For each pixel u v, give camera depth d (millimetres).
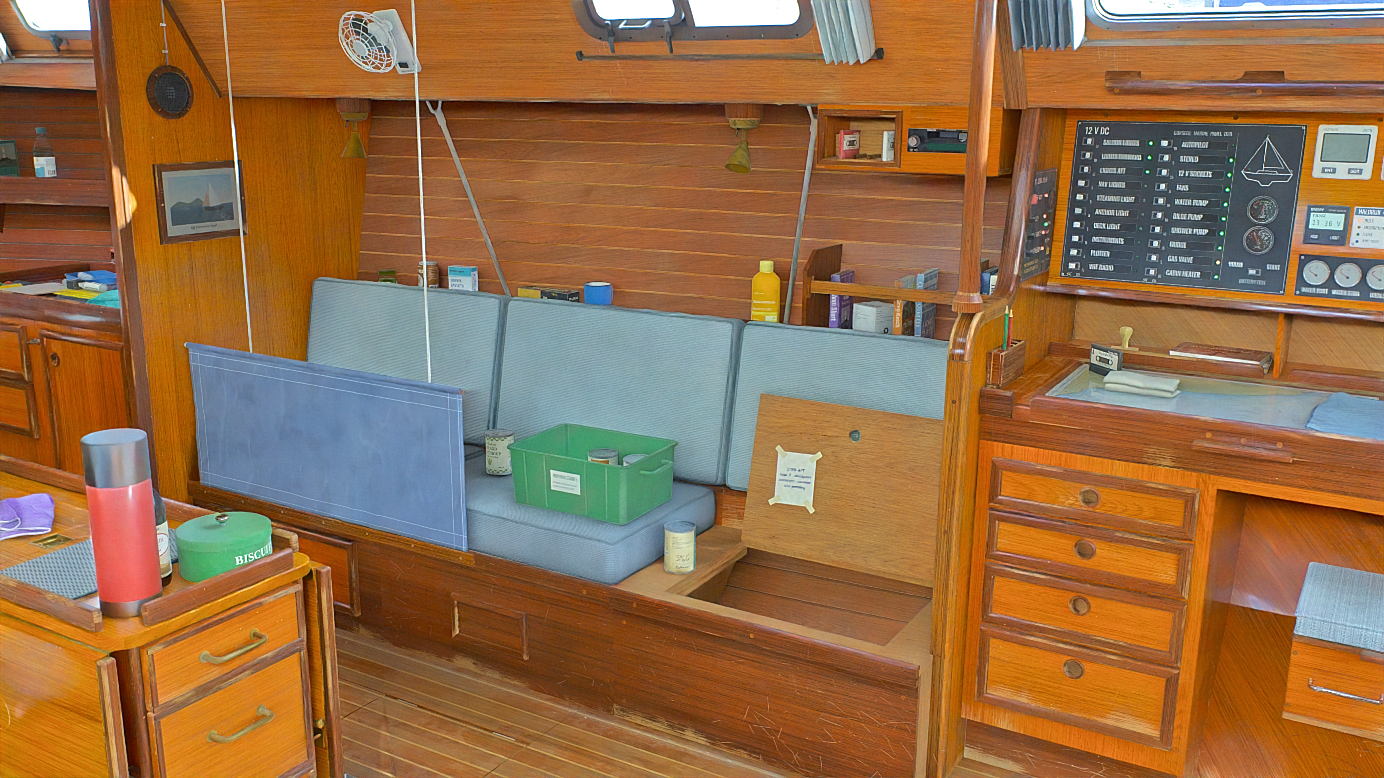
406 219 3934
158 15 3274
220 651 1797
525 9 2982
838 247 3339
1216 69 2324
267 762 1904
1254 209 2588
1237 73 2311
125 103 3224
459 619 3087
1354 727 2306
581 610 2879
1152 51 2357
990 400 2464
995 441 2497
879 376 2993
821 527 3014
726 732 2730
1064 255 2797
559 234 3734
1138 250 2715
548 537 2903
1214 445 2234
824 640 2575
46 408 3693
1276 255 2575
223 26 3295
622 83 3032
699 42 2836
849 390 3028
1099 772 2568
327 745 2033
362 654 3200
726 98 2915
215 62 3393
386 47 3034
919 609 3086
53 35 3444
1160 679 2408
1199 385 2618
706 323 3213
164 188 3352
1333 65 2220
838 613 3149
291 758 1947
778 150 3431
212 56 3381
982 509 2542
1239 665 2742
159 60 3293
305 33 3231
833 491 3002
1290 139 2543
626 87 3035
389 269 3925
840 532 2989
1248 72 2293
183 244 3432
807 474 3038
